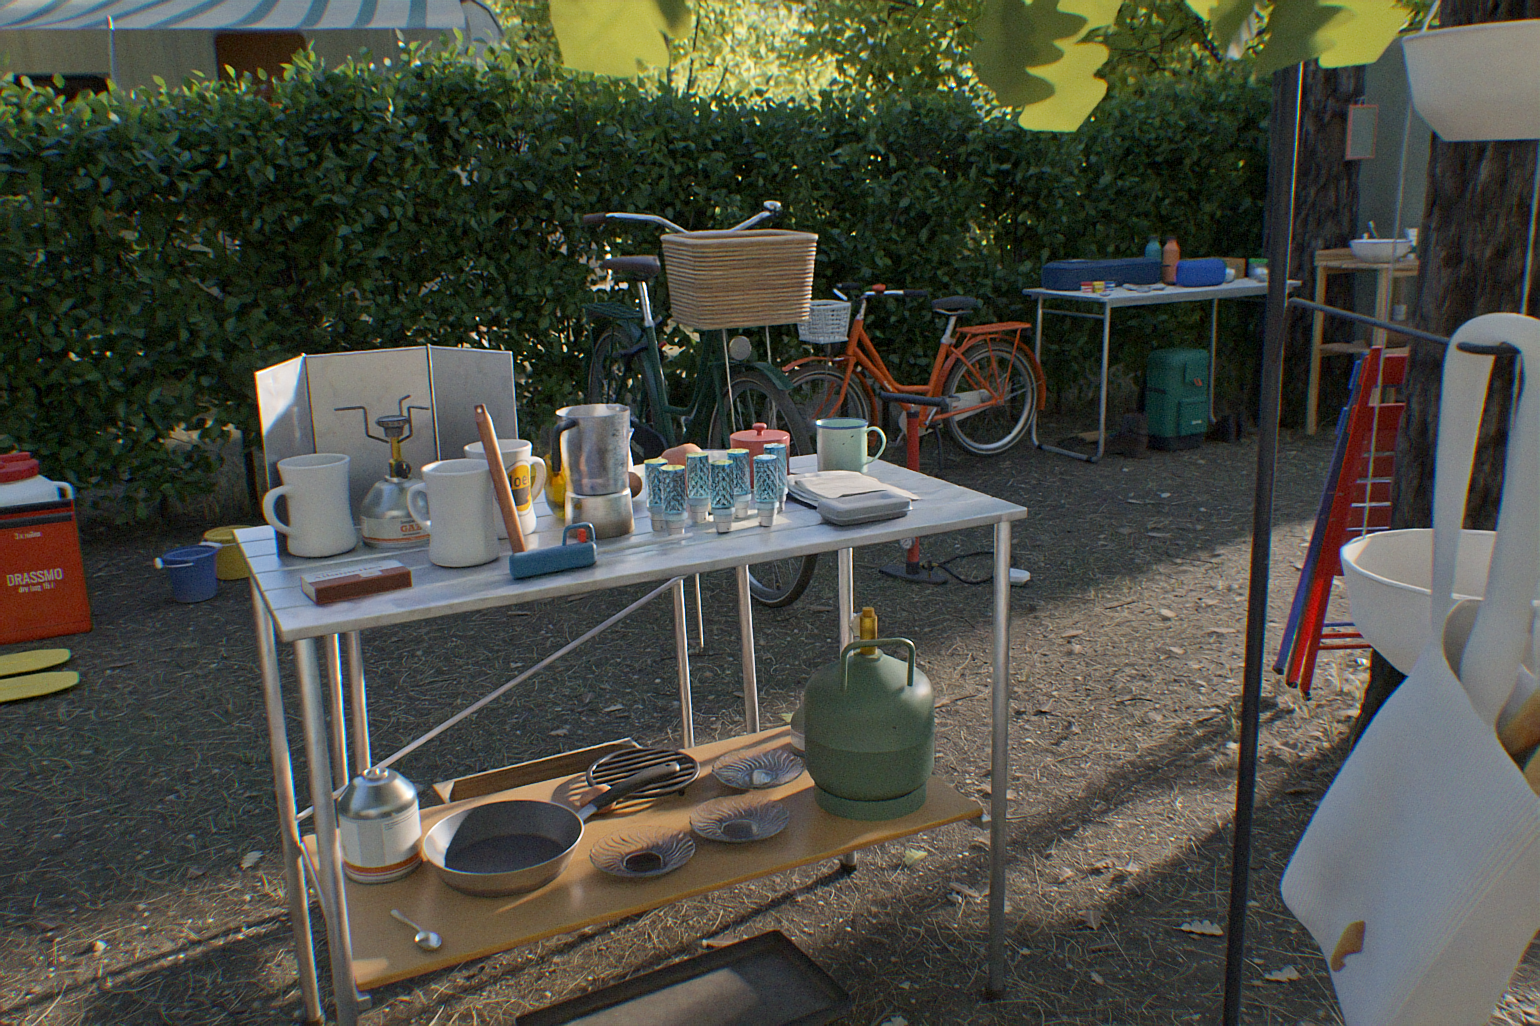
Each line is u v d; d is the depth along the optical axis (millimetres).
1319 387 6443
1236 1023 1794
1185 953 2185
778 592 3898
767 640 3718
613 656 3626
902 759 1960
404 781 1870
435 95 5216
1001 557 1905
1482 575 1572
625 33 878
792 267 3795
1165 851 2514
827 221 5910
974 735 3052
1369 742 1319
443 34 5133
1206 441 6245
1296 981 2104
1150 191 6624
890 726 1941
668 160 5532
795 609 3980
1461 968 1164
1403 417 2646
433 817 2033
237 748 3091
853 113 6092
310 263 5288
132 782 2926
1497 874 1104
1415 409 2578
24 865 2566
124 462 4786
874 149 6146
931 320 6404
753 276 3747
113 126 4661
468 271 5304
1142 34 8239
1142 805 2697
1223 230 7380
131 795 2862
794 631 3776
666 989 2114
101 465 4739
